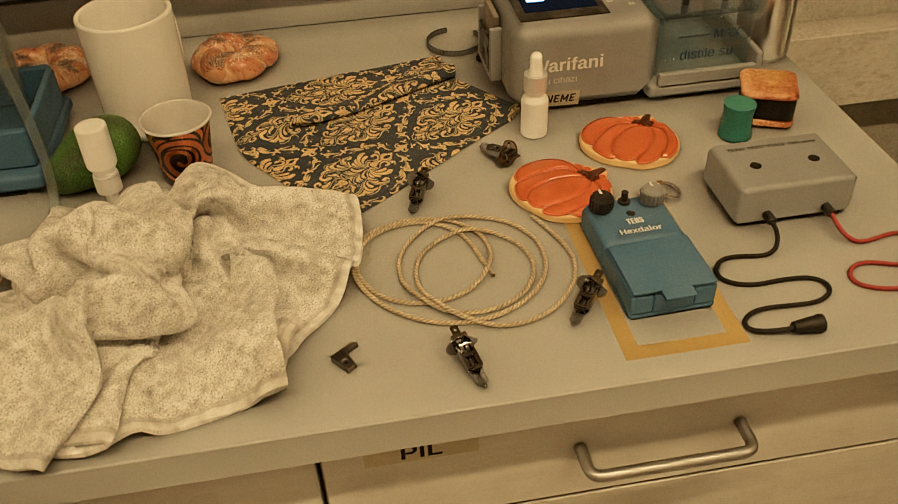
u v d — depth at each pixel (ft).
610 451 2.258
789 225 2.363
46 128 2.639
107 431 1.813
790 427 2.329
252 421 1.903
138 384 1.937
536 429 2.151
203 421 1.894
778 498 2.536
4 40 3.242
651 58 2.796
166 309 1.945
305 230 2.343
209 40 3.123
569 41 2.672
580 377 1.970
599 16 2.688
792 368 2.015
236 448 1.860
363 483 2.166
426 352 2.044
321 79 3.063
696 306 2.118
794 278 2.186
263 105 2.937
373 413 1.909
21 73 2.785
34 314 1.960
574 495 2.358
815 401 2.276
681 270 2.107
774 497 2.529
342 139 2.758
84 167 2.494
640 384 1.958
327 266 2.162
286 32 3.367
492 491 2.278
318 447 1.903
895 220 2.365
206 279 2.223
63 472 1.819
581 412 1.983
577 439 2.204
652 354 2.016
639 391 1.972
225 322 2.033
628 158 2.586
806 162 2.358
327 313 2.135
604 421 2.177
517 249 2.322
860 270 2.215
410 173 2.489
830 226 2.354
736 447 2.187
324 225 2.341
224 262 2.265
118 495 2.037
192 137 2.479
